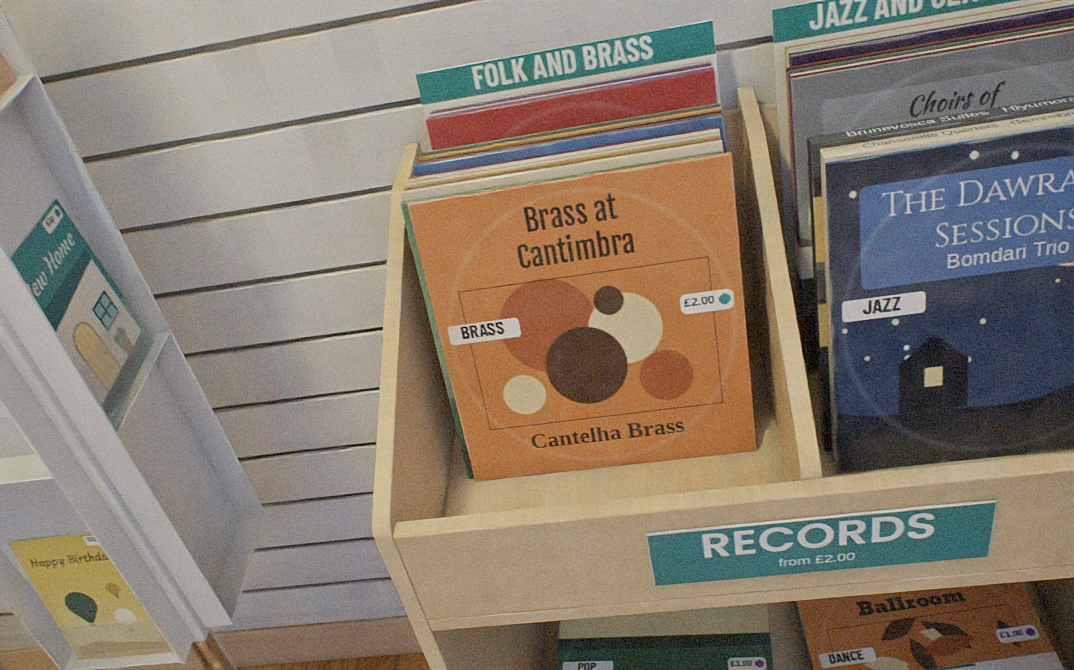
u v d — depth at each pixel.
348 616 1.731
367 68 1.096
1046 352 0.906
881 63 0.934
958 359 0.917
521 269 0.956
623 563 0.891
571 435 1.042
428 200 0.932
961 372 0.923
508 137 1.044
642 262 0.941
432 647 0.986
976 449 0.961
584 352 0.993
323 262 1.262
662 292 0.955
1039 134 0.814
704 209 0.911
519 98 1.050
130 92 1.128
